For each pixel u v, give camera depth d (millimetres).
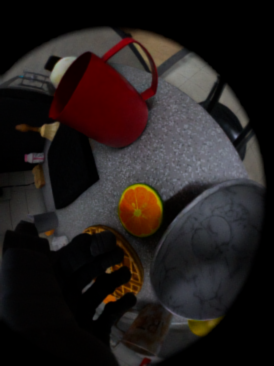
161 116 100
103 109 70
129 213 120
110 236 64
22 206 388
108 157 166
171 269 87
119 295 175
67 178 210
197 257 88
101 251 60
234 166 52
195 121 74
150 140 117
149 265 139
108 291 64
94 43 230
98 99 60
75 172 188
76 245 55
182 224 83
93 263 65
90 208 214
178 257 92
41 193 496
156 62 561
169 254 89
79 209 244
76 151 178
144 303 150
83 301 51
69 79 71
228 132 249
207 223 81
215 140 63
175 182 106
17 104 165
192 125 78
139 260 146
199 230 88
